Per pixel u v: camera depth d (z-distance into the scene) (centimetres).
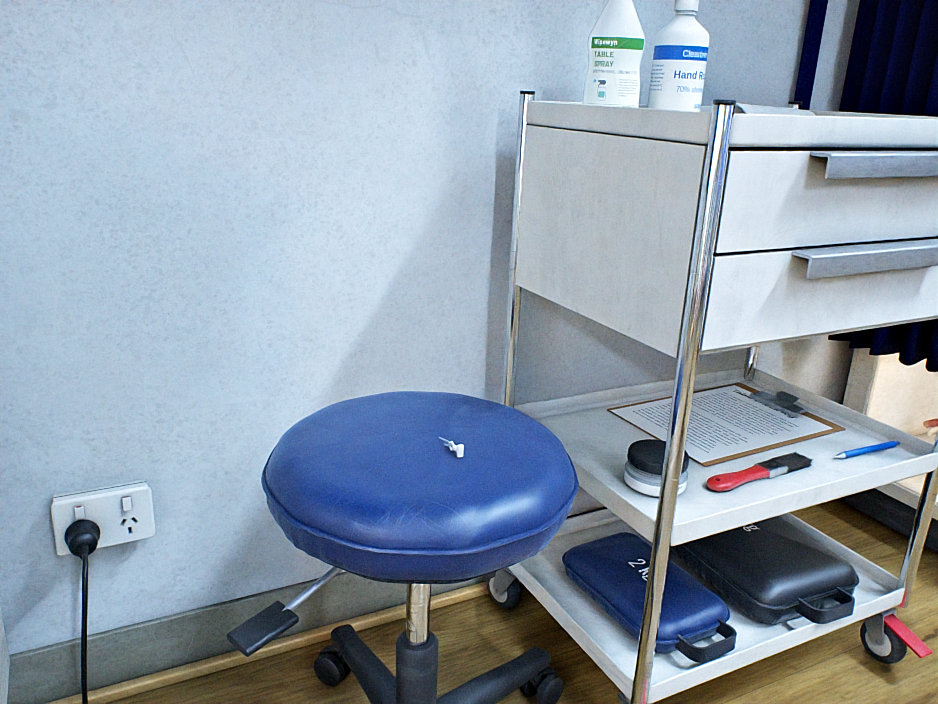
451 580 71.3
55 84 88.4
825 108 144.3
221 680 117.5
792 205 85.1
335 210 107.8
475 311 123.3
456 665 122.5
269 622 71.6
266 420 112.9
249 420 111.7
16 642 106.3
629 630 112.9
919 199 94.7
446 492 70.8
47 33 86.5
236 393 109.5
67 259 94.5
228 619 119.1
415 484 71.9
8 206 90.0
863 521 169.5
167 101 94.1
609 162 93.2
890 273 96.6
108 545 104.6
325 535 68.8
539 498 72.5
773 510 100.7
